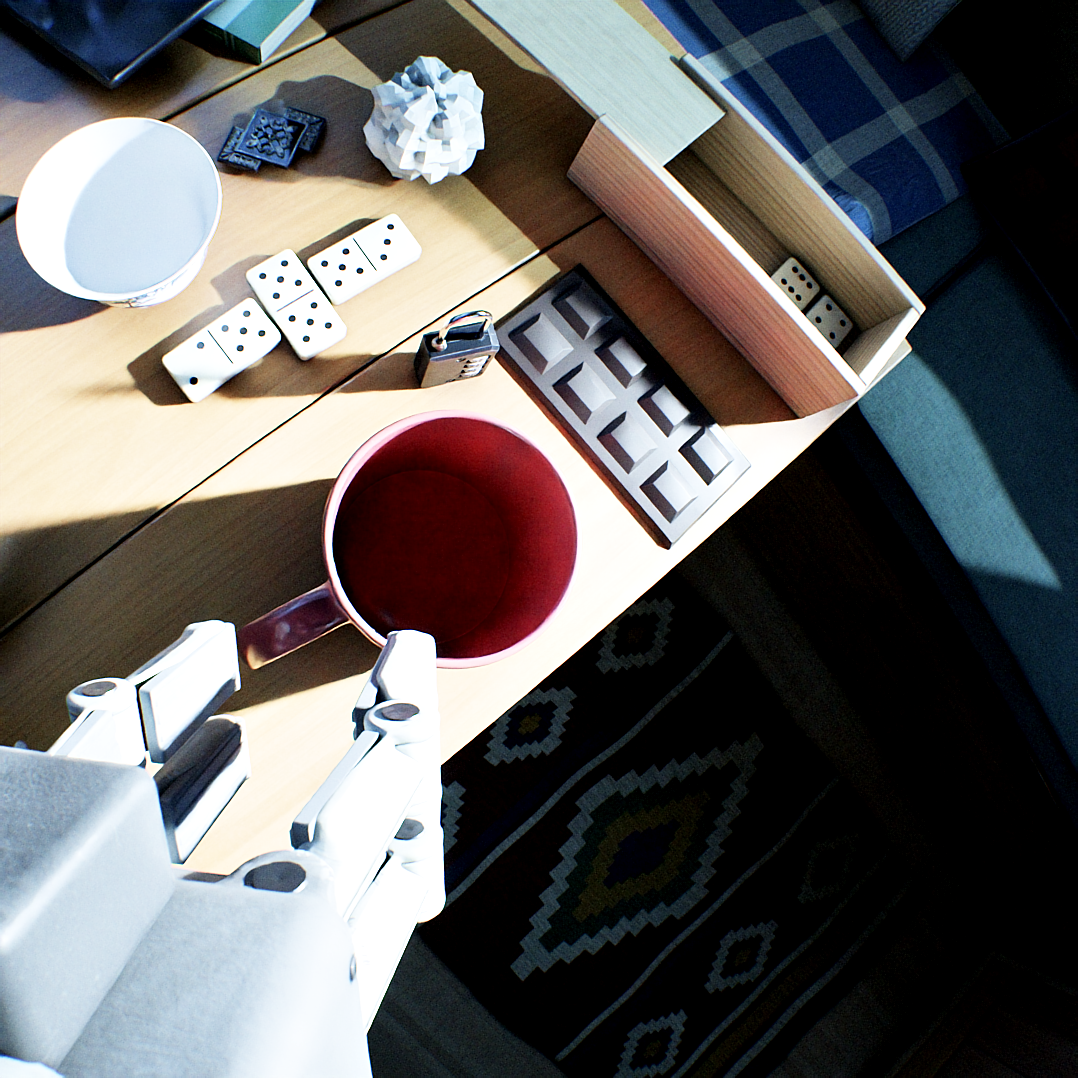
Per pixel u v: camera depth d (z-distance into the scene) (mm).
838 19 788
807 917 1157
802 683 1201
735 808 1144
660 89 326
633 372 348
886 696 1078
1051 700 769
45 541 282
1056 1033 947
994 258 820
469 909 1025
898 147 777
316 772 301
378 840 125
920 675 967
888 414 741
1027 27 825
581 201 359
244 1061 68
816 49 768
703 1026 1092
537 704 1083
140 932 82
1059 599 777
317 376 318
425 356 296
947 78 819
